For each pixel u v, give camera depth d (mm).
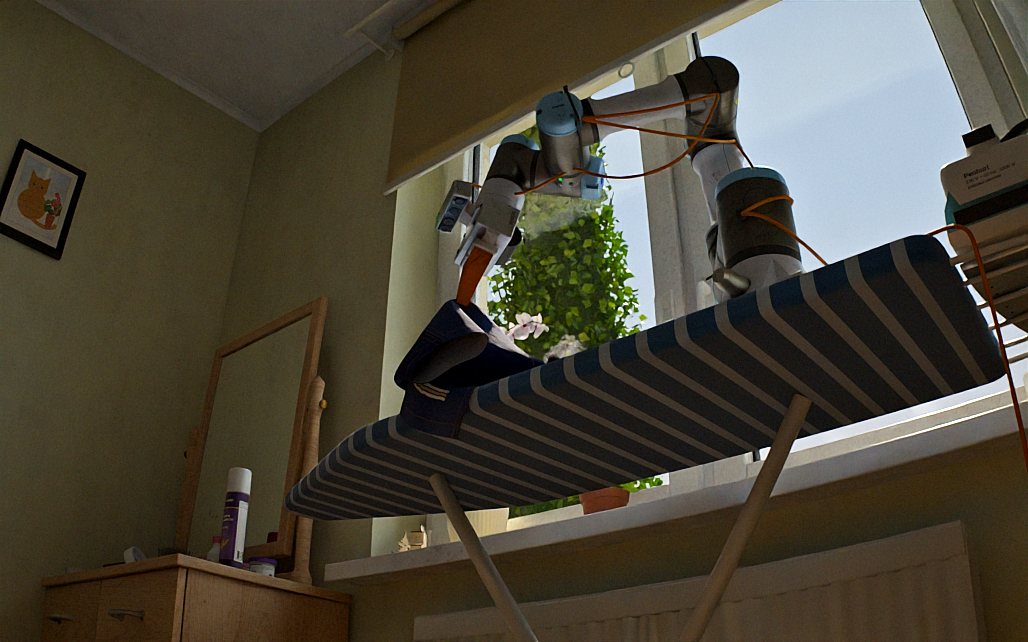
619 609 1276
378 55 2661
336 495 1302
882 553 1050
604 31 1955
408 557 1608
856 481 1167
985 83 1438
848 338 838
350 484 1251
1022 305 802
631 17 1913
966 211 722
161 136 2675
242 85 2847
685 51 1983
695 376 914
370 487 1262
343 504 1345
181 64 2739
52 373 2143
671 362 883
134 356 2372
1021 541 1017
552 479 1221
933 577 993
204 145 2811
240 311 2611
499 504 1333
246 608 1584
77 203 2354
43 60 2367
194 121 2804
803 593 1106
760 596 1140
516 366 1049
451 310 1074
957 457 1094
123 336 2361
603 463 1161
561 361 933
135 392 2339
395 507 1354
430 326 1060
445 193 2417
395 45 2548
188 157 2742
